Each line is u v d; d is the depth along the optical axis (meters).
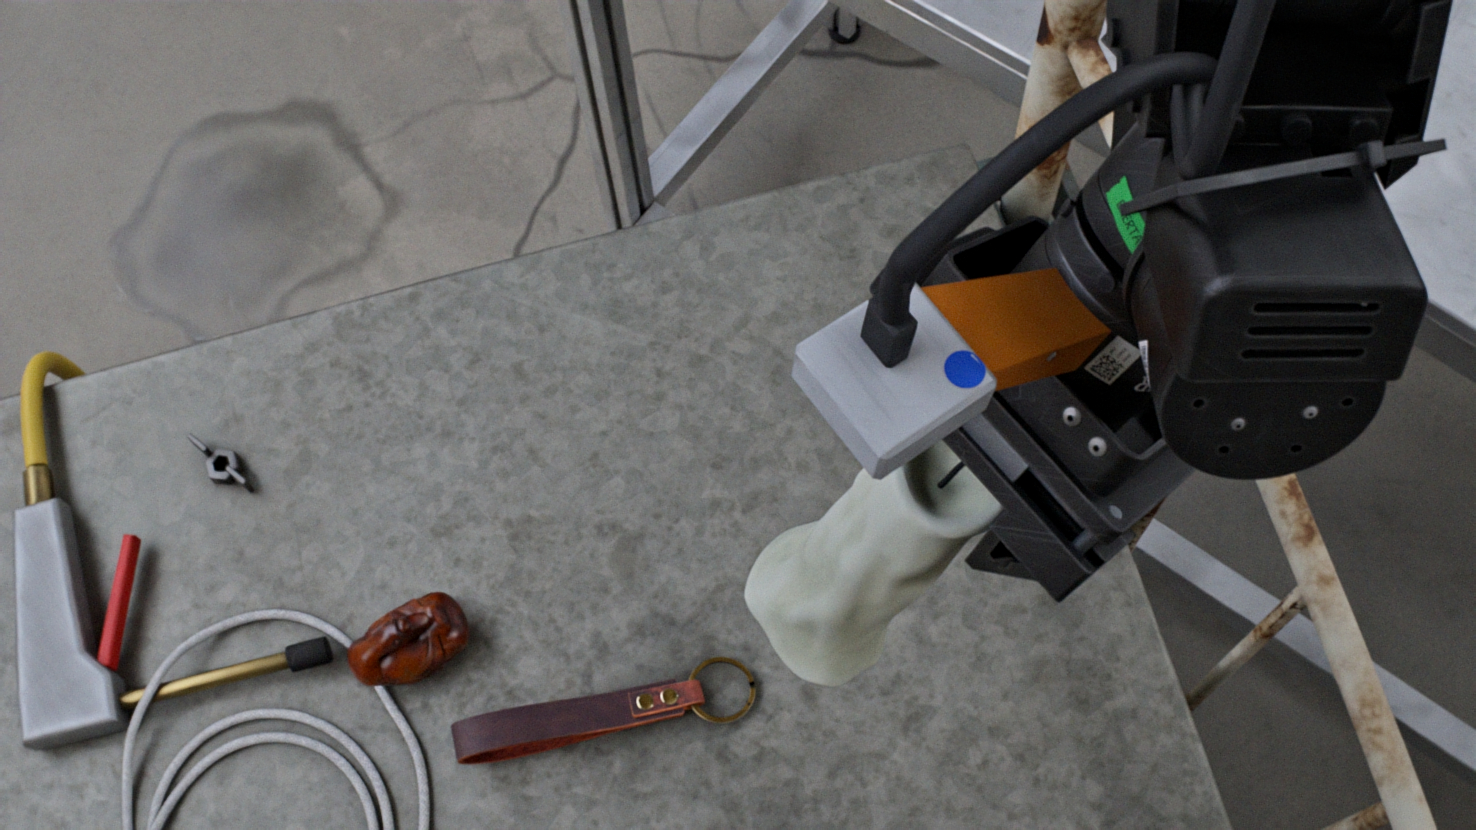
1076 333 0.408
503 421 0.780
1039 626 0.724
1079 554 0.444
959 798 0.693
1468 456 1.587
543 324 0.801
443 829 0.699
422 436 0.779
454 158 1.797
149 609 0.748
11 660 0.740
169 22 1.907
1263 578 1.546
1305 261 0.328
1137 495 0.447
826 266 0.807
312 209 1.779
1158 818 0.684
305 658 0.717
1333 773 1.461
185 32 1.899
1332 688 1.382
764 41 1.674
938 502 0.501
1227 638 1.523
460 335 0.801
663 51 1.845
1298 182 0.348
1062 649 0.719
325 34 1.883
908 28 0.999
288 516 0.765
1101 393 0.436
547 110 1.818
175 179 1.808
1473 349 0.874
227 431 0.785
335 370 0.797
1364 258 0.328
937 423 0.359
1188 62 0.328
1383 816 0.597
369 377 0.794
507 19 1.877
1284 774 1.464
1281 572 1.547
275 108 1.841
